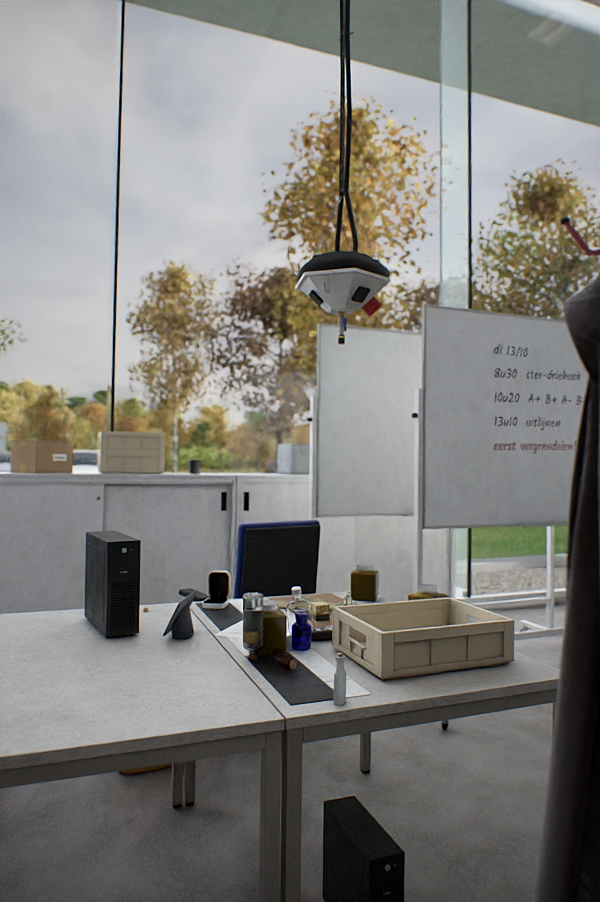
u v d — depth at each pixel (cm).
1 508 370.5
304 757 272.9
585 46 707.5
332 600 242.4
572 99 812.4
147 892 184.7
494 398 351.0
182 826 219.3
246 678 154.6
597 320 84.9
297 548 285.4
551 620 447.6
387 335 407.2
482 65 746.1
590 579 83.5
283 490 433.7
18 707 134.0
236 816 226.1
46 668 159.6
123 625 189.4
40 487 378.5
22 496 374.8
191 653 174.3
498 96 809.3
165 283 3791.2
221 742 126.1
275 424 4089.7
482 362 348.7
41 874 191.8
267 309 4182.9
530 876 193.6
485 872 195.6
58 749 114.9
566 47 710.0
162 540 406.0
